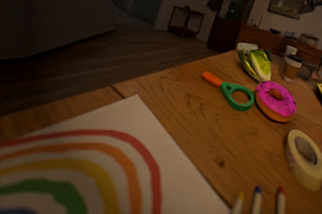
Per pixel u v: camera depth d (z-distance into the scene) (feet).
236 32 6.744
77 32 3.584
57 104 0.399
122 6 9.843
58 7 3.088
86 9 3.898
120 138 0.364
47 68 2.639
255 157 0.437
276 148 0.497
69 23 3.356
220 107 0.616
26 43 2.487
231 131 0.506
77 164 0.290
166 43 6.181
